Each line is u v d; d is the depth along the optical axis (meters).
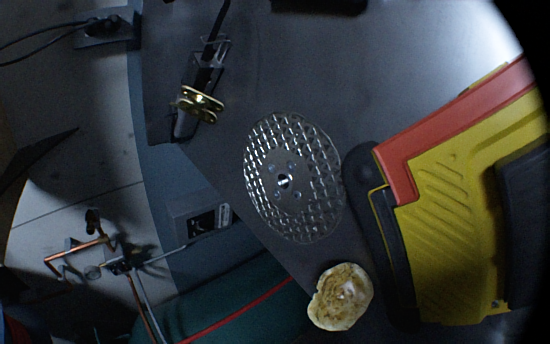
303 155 0.145
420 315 0.076
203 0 0.199
